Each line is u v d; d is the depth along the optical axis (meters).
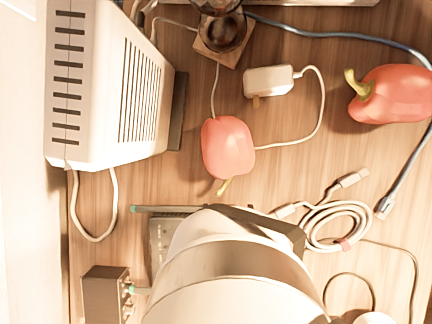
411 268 0.342
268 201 0.351
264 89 0.290
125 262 0.390
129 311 0.371
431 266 0.338
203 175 0.356
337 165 0.333
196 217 0.140
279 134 0.336
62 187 0.402
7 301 0.300
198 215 0.141
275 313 0.064
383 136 0.322
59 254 0.407
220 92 0.337
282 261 0.088
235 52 0.311
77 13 0.155
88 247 0.393
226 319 0.062
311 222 0.336
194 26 0.329
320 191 0.341
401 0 0.298
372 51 0.309
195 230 0.126
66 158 0.170
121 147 0.201
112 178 0.366
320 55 0.317
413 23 0.300
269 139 0.339
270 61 0.324
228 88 0.335
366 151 0.327
